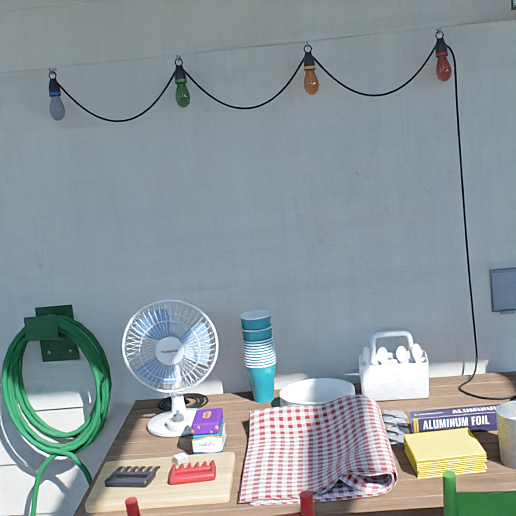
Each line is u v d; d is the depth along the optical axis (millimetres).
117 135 2711
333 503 1999
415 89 2631
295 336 2795
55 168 2735
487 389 2601
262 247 2747
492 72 2612
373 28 2607
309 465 2179
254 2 2619
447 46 2550
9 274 2806
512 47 2600
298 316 2776
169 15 2638
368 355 2619
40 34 2668
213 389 2832
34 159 2736
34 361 2857
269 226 2737
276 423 2412
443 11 2589
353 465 2031
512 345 2757
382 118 2657
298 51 2638
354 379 2800
